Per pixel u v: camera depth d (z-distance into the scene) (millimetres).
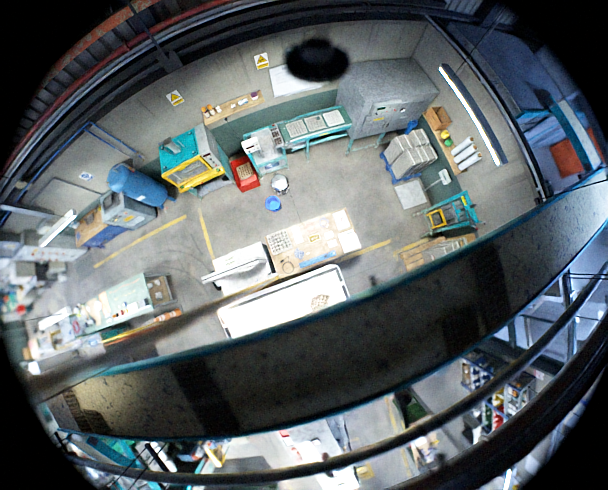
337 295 3109
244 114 3020
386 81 2420
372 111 2600
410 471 3695
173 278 3961
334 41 2041
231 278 3168
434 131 2732
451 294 1150
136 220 3600
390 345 1136
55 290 3925
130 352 389
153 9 975
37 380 147
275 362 1131
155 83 1711
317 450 2114
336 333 1140
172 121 2453
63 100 1059
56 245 2926
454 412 855
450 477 476
